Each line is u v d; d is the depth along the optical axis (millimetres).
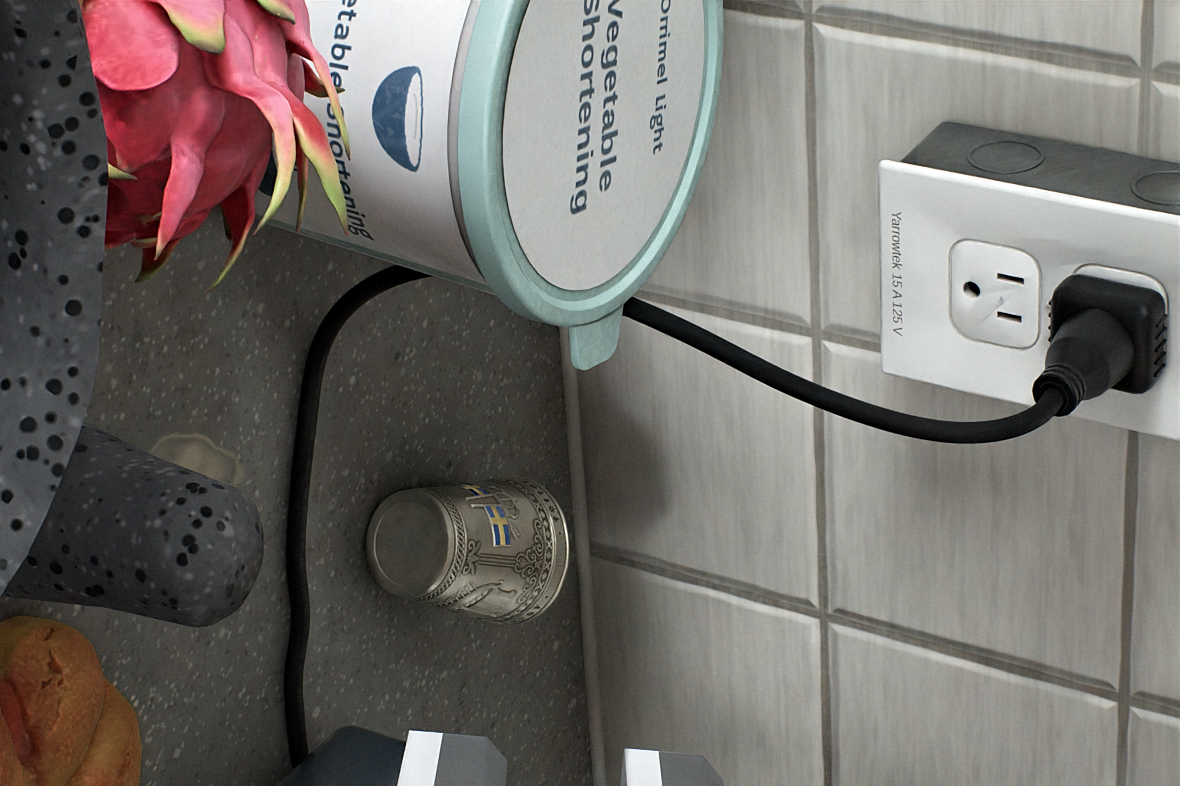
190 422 840
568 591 1063
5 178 591
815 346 966
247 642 889
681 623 1055
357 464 922
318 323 886
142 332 812
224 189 690
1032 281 860
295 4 694
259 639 894
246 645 889
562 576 953
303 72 714
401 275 867
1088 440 926
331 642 930
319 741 936
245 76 672
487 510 931
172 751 866
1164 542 929
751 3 917
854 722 1033
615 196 814
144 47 656
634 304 832
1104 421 870
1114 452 923
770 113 933
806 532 1005
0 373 598
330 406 902
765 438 995
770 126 935
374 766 904
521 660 1043
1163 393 854
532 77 762
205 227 827
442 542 914
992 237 861
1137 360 835
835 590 1010
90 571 693
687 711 1074
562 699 1077
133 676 841
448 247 780
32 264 594
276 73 684
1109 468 927
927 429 800
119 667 835
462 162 751
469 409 975
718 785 257
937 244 872
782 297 964
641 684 1080
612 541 1054
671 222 844
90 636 820
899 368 900
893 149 915
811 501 997
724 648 1050
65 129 582
